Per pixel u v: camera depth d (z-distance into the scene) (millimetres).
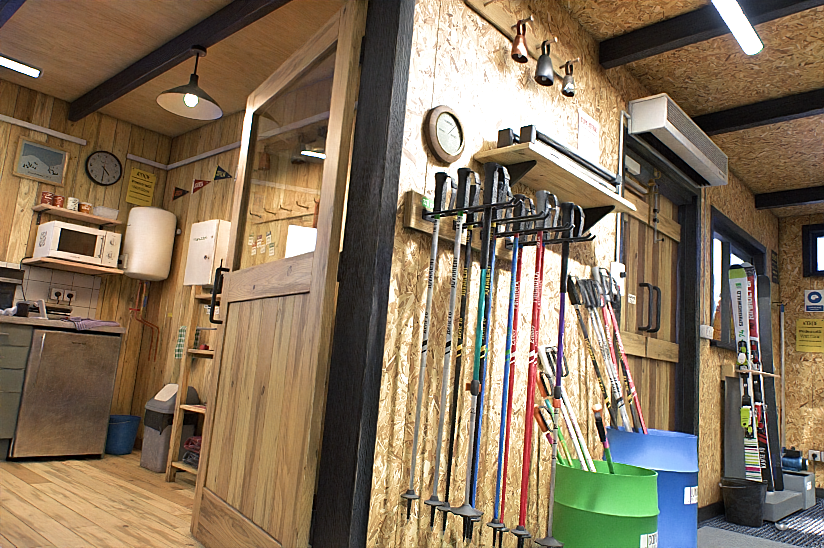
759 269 5379
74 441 4103
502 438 2050
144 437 4123
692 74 3365
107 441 4468
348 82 2054
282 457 2029
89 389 4186
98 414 4222
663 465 2395
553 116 2736
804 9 2552
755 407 4437
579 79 2938
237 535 2223
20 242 4468
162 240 4758
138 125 5129
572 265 2804
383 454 1868
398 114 1974
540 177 2415
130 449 4543
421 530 1979
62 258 4297
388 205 1922
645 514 2090
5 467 3726
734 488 3897
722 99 3622
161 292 4994
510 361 2265
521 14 2574
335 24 2212
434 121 2071
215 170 4732
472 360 2218
